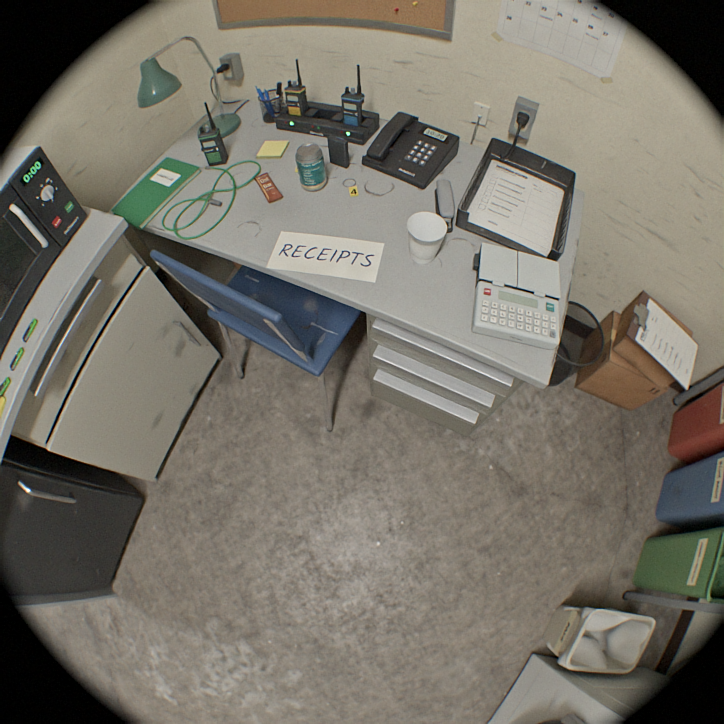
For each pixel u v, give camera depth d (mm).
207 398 1496
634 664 804
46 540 756
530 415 1463
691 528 1159
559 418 1455
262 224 865
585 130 775
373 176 919
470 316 771
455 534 1308
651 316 1092
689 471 1146
